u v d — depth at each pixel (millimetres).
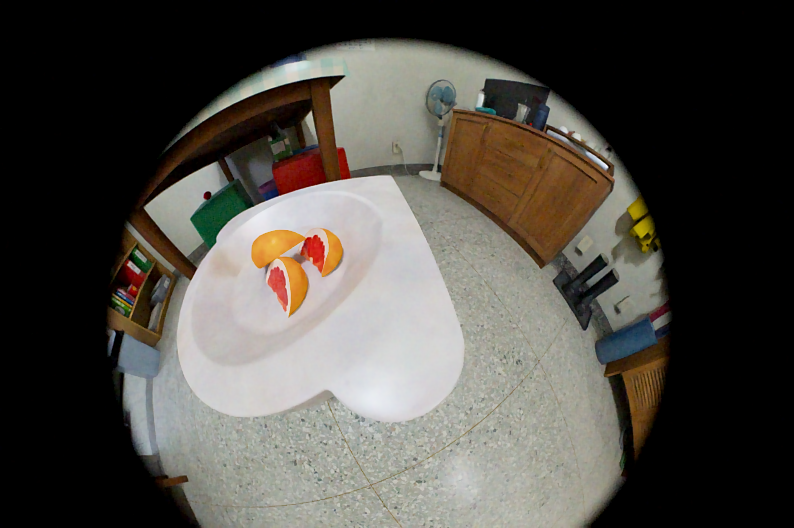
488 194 820
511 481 333
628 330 283
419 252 187
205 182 453
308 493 332
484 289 668
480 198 899
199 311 167
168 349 485
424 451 416
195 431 338
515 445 397
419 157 1212
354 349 138
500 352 548
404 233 203
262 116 213
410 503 334
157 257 459
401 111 692
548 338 571
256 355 144
